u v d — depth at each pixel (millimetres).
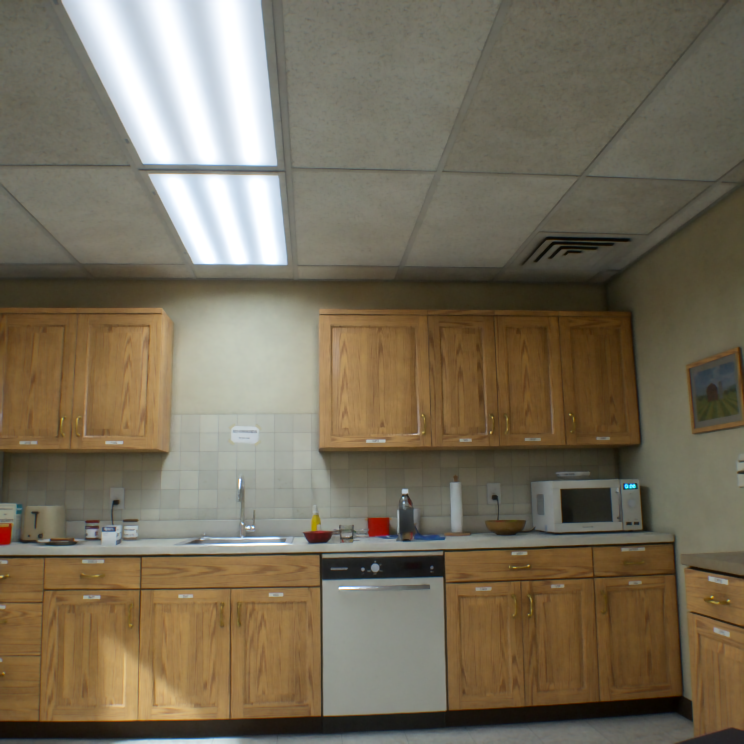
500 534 3814
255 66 2087
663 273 3665
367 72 2143
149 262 3877
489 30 1945
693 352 3372
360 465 4079
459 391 3876
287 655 3287
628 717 3428
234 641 3276
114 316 3786
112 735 3238
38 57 2014
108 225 3327
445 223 3386
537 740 3154
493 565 3440
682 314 3474
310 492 4028
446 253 3816
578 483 3760
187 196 3006
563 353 3964
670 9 1849
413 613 3369
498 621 3396
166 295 4165
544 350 3962
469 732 3291
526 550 3466
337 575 3367
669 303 3604
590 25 1921
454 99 2301
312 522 3783
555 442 3871
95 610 3250
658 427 3723
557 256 3818
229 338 4152
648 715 3445
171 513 3942
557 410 3903
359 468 4075
